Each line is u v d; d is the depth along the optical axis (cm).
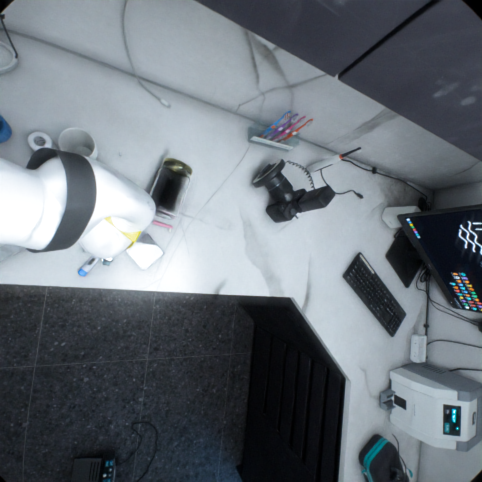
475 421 98.0
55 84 61.2
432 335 124.8
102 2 49.1
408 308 121.0
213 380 177.1
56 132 61.1
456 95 19.1
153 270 70.5
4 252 55.3
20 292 131.5
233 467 182.3
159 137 71.8
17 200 21.0
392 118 76.1
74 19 53.4
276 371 153.2
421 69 17.1
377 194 112.7
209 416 175.2
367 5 13.4
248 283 83.4
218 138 79.8
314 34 15.4
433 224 91.1
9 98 57.2
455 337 116.3
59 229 25.2
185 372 168.6
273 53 57.2
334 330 99.7
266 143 85.8
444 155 94.7
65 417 138.9
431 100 19.9
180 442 166.1
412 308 122.4
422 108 21.0
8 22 54.3
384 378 112.4
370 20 14.2
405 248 118.9
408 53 16.0
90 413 144.1
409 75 17.7
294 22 14.8
